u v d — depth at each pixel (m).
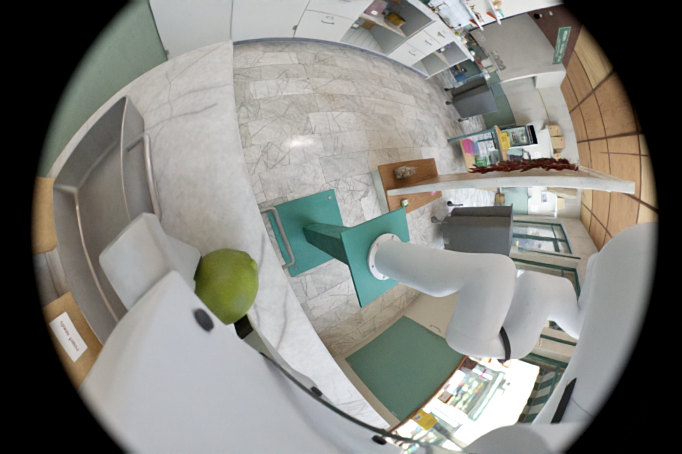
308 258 1.002
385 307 1.412
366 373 0.947
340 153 1.061
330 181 1.045
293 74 0.809
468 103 1.616
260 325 0.147
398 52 1.016
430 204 1.628
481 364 5.951
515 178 0.395
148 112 0.053
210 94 0.094
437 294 0.244
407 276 0.295
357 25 0.802
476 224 1.197
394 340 1.194
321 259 1.046
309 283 1.029
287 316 0.162
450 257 0.235
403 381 0.785
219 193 0.121
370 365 1.014
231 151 0.121
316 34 0.675
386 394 0.722
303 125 0.913
